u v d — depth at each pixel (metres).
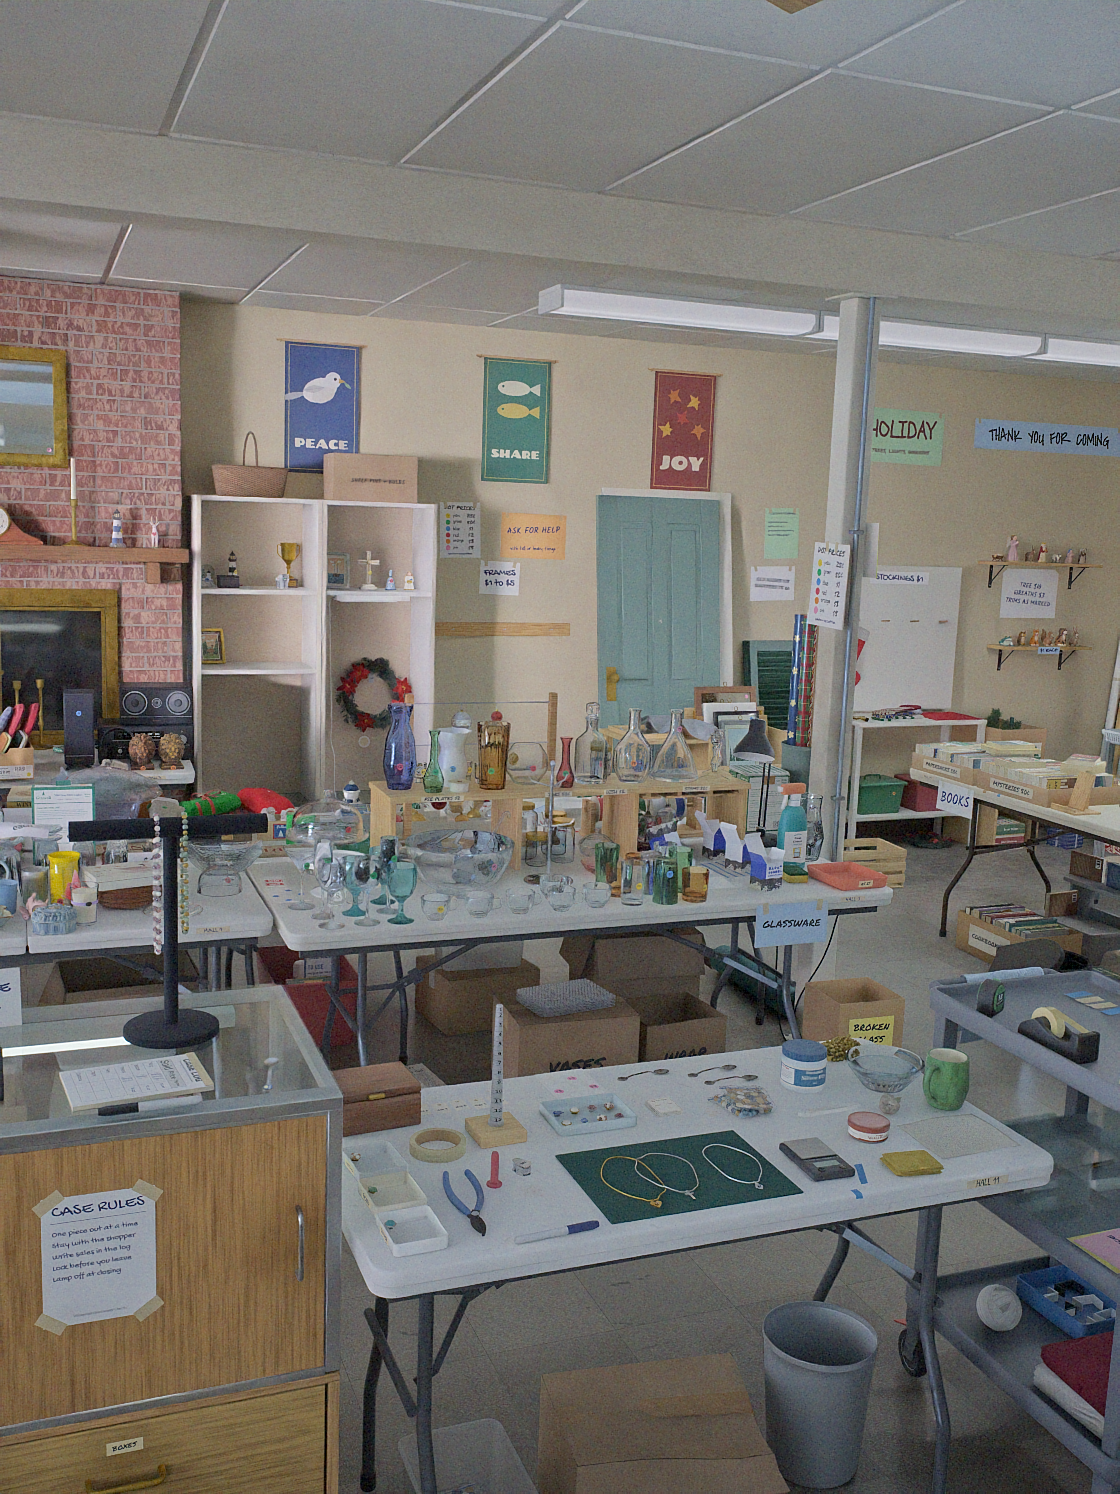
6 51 2.954
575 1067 4.339
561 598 7.304
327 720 6.943
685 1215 2.146
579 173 3.809
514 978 4.943
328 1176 2.014
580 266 4.152
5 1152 1.841
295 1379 2.046
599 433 7.234
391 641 6.998
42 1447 1.924
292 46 2.858
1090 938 5.850
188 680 6.630
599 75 2.970
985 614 8.303
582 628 7.374
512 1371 2.952
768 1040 4.917
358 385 6.729
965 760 5.992
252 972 4.444
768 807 4.875
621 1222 2.114
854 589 4.597
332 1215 2.026
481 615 7.159
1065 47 2.703
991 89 2.973
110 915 3.610
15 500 5.999
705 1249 3.479
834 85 2.983
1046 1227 2.545
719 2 2.534
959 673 8.303
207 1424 2.007
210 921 3.589
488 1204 2.159
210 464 6.553
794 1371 2.585
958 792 5.998
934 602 8.064
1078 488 8.404
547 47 2.806
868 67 2.860
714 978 5.572
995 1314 2.804
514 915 3.743
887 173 3.721
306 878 4.045
